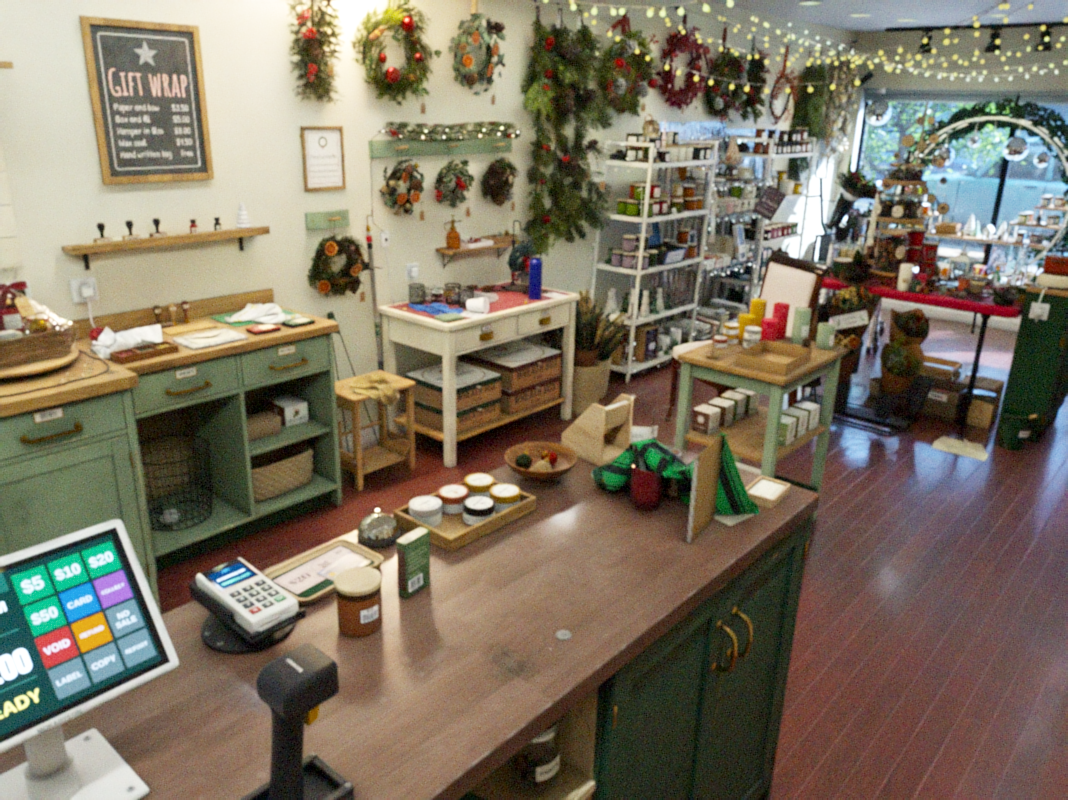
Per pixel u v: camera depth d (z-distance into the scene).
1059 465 4.384
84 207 3.086
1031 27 6.947
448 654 1.302
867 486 4.080
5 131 2.840
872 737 2.446
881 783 2.279
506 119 4.627
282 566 1.506
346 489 3.908
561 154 5.047
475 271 4.724
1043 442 4.687
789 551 1.859
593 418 1.973
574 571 1.542
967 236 7.346
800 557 1.901
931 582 3.261
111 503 2.699
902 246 4.913
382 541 1.603
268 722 1.151
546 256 4.947
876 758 2.367
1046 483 4.165
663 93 5.653
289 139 3.653
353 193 3.973
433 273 4.484
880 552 3.473
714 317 6.344
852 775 2.304
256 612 1.277
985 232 7.260
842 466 4.302
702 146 5.408
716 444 1.665
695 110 6.052
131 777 1.043
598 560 1.582
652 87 5.347
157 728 1.135
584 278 5.516
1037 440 4.713
